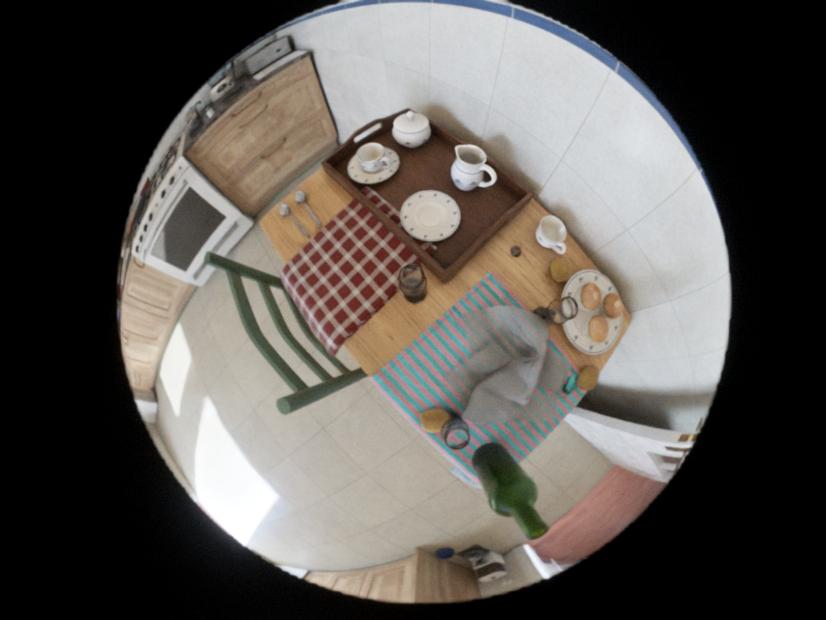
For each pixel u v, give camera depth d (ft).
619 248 1.484
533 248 1.796
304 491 3.510
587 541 2.745
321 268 1.757
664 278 1.181
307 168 4.765
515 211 1.667
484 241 1.699
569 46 0.518
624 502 3.033
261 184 3.919
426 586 1.732
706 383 0.797
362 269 1.752
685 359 1.186
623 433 1.783
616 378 2.563
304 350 1.824
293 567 2.487
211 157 2.431
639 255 1.326
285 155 3.811
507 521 3.352
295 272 1.742
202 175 2.526
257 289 4.294
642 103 0.469
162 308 3.249
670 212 0.846
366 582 1.967
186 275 3.473
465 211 1.820
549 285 1.741
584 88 0.773
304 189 1.919
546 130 1.305
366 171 1.882
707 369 0.804
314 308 1.686
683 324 1.126
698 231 0.652
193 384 3.870
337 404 3.902
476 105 1.587
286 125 3.232
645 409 2.162
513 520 3.350
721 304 0.539
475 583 2.136
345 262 1.763
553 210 1.873
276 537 3.019
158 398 3.646
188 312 4.210
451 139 1.878
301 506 3.411
